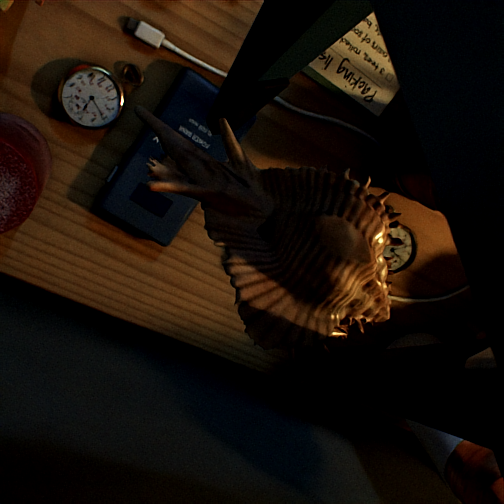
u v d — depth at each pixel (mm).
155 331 556
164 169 154
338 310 160
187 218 505
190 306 553
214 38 469
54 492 358
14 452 369
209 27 466
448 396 119
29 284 519
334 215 155
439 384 120
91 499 368
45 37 447
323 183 161
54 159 482
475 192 85
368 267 154
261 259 157
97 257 519
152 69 470
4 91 456
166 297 545
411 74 89
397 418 649
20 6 437
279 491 474
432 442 504
